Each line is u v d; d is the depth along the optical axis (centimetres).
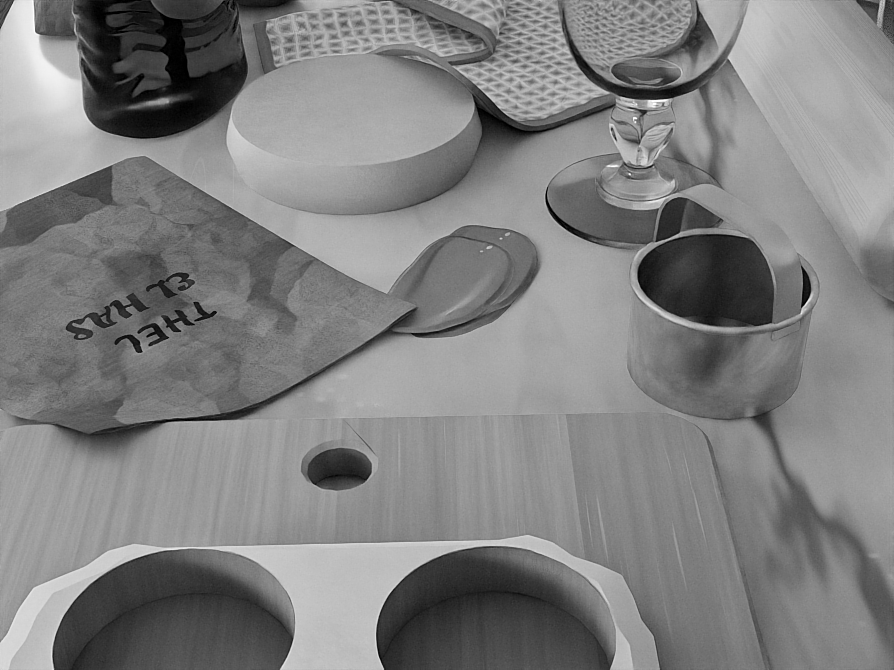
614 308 56.4
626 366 53.3
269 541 43.7
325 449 47.5
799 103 60.7
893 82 58.0
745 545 45.6
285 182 61.9
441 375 53.0
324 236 61.0
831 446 49.4
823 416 50.8
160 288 57.7
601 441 47.4
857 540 45.7
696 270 54.6
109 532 44.1
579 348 54.3
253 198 63.7
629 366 52.8
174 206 62.9
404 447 47.2
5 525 44.4
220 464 46.7
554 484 45.7
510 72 73.1
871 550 45.3
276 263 59.0
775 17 65.4
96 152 67.3
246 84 73.0
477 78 72.6
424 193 62.8
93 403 50.9
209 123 69.6
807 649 42.0
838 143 57.0
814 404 51.3
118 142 68.1
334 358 53.4
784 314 48.5
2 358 53.8
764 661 39.7
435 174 62.4
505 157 66.5
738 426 50.4
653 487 45.5
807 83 60.7
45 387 52.2
